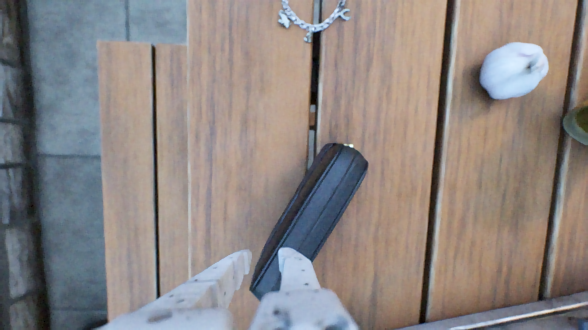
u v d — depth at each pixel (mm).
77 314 1009
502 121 228
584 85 227
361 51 219
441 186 233
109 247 536
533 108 228
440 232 237
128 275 543
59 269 987
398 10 217
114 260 539
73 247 980
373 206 233
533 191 235
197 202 229
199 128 223
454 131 228
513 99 226
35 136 937
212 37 215
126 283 545
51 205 962
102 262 988
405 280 241
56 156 949
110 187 524
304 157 227
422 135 228
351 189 133
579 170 234
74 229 973
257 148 225
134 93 506
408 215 235
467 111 226
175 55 501
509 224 238
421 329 237
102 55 498
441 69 236
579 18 225
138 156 519
